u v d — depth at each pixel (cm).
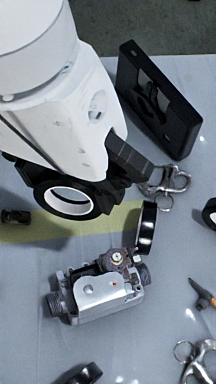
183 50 170.3
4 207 59.2
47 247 58.3
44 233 58.9
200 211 63.8
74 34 28.2
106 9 170.6
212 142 68.1
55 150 33.6
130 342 56.1
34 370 53.1
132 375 54.8
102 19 168.7
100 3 171.1
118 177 37.9
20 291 55.9
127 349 55.7
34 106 29.2
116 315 56.9
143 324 57.1
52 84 28.4
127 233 60.9
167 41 170.4
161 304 58.4
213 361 57.0
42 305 55.8
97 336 55.6
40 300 55.9
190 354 56.8
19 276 56.5
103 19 168.8
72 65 28.9
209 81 71.9
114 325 56.4
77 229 59.8
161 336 57.0
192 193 64.6
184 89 70.5
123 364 55.0
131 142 65.7
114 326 56.4
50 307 52.7
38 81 27.0
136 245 56.6
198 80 71.6
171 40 170.9
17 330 54.3
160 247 61.0
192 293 59.6
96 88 30.4
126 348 55.7
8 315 54.7
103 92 31.6
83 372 48.3
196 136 61.8
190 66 72.3
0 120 32.4
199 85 71.3
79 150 33.0
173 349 56.7
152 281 59.2
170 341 56.9
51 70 27.1
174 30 172.8
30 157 36.8
